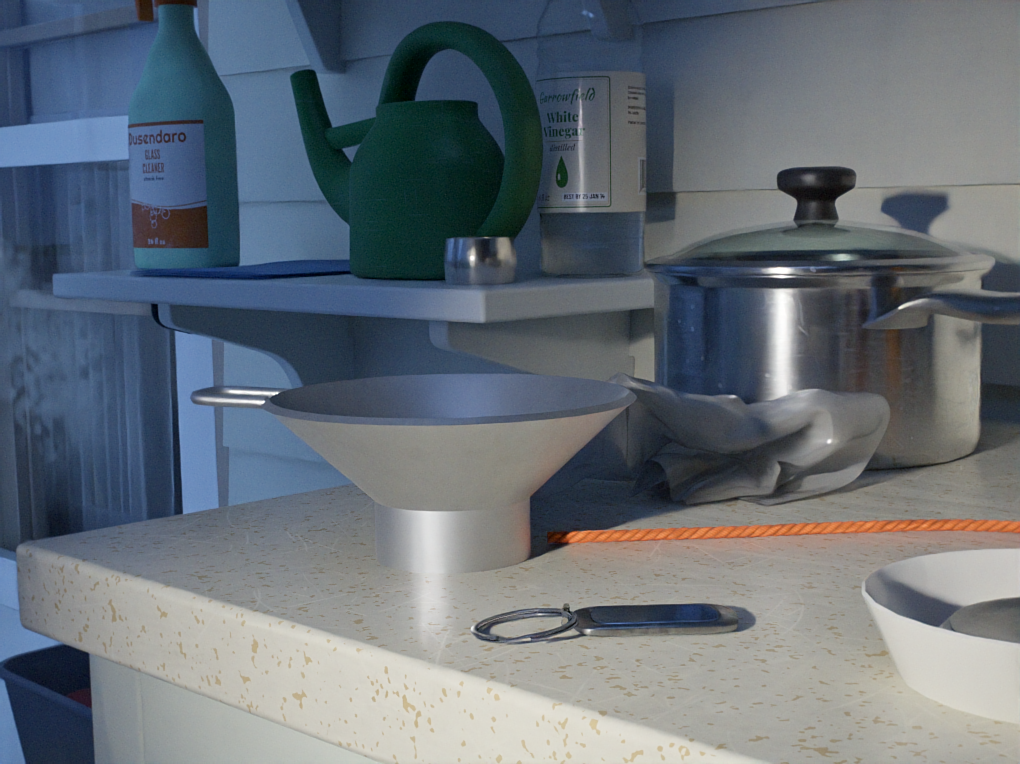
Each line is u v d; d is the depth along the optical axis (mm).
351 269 1055
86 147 1614
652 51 1061
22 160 1714
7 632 1886
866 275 712
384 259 1013
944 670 384
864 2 942
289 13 1337
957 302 649
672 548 574
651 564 549
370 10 1261
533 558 562
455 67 1202
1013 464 742
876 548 568
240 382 1447
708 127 1030
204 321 1214
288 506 668
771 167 995
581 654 441
